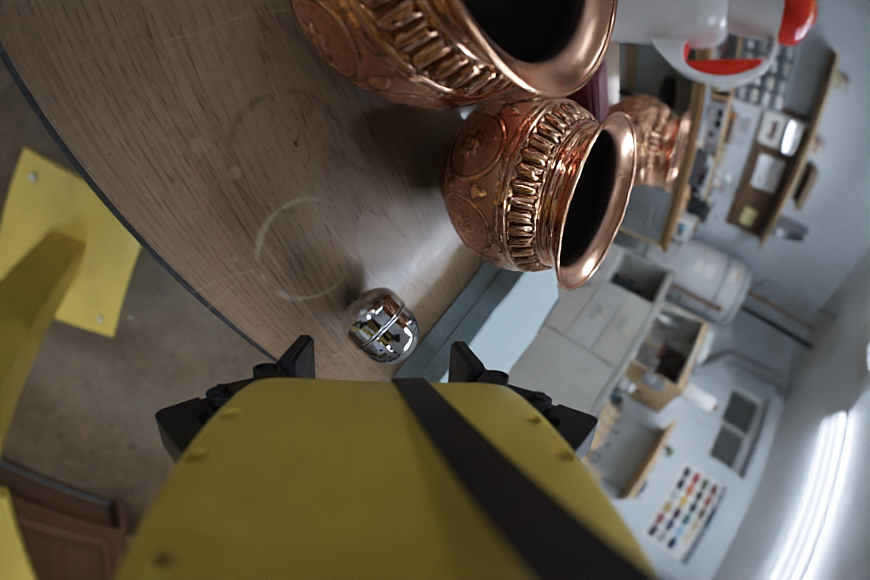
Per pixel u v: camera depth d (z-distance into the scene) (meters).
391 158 0.204
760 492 1.159
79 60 0.053
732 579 0.836
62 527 0.316
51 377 0.405
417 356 0.319
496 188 0.156
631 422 1.889
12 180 0.233
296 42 0.124
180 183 0.117
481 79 0.097
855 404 0.705
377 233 0.225
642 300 1.839
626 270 2.268
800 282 1.549
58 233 0.354
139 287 0.577
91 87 0.063
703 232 2.131
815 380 1.180
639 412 1.914
